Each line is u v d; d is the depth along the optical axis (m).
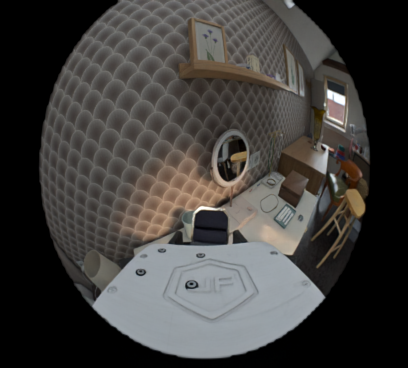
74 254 0.223
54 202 0.148
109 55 0.183
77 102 0.171
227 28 0.336
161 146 0.398
